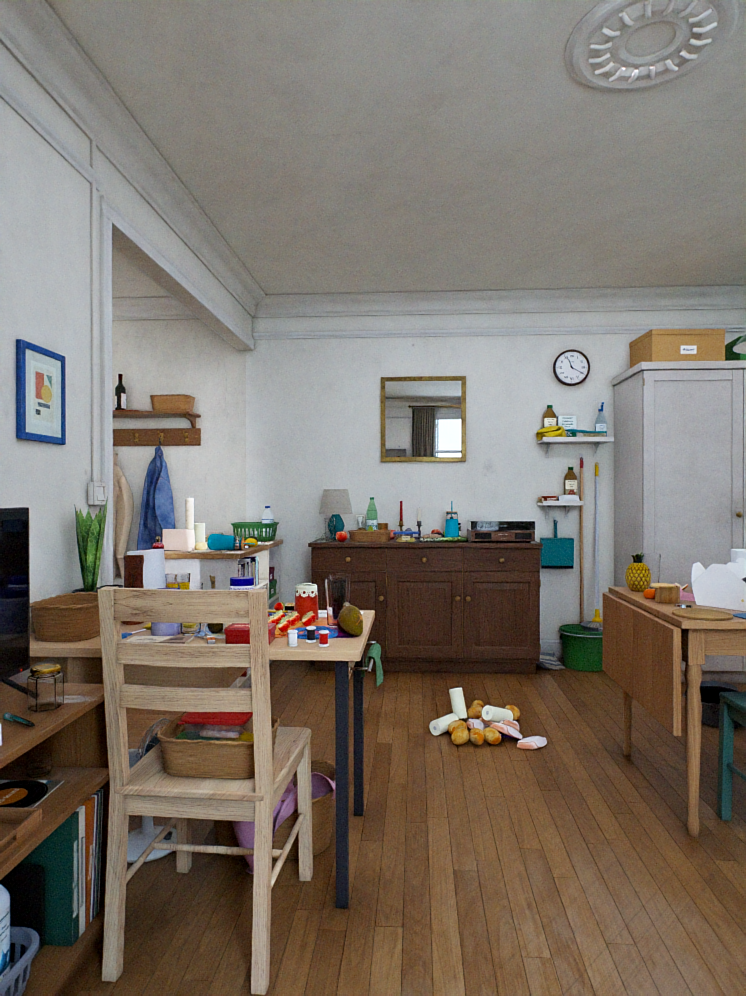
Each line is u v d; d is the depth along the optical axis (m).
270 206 3.141
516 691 3.747
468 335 4.544
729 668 3.877
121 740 1.539
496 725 2.984
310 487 4.624
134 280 4.214
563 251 3.727
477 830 2.193
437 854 2.045
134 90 2.242
